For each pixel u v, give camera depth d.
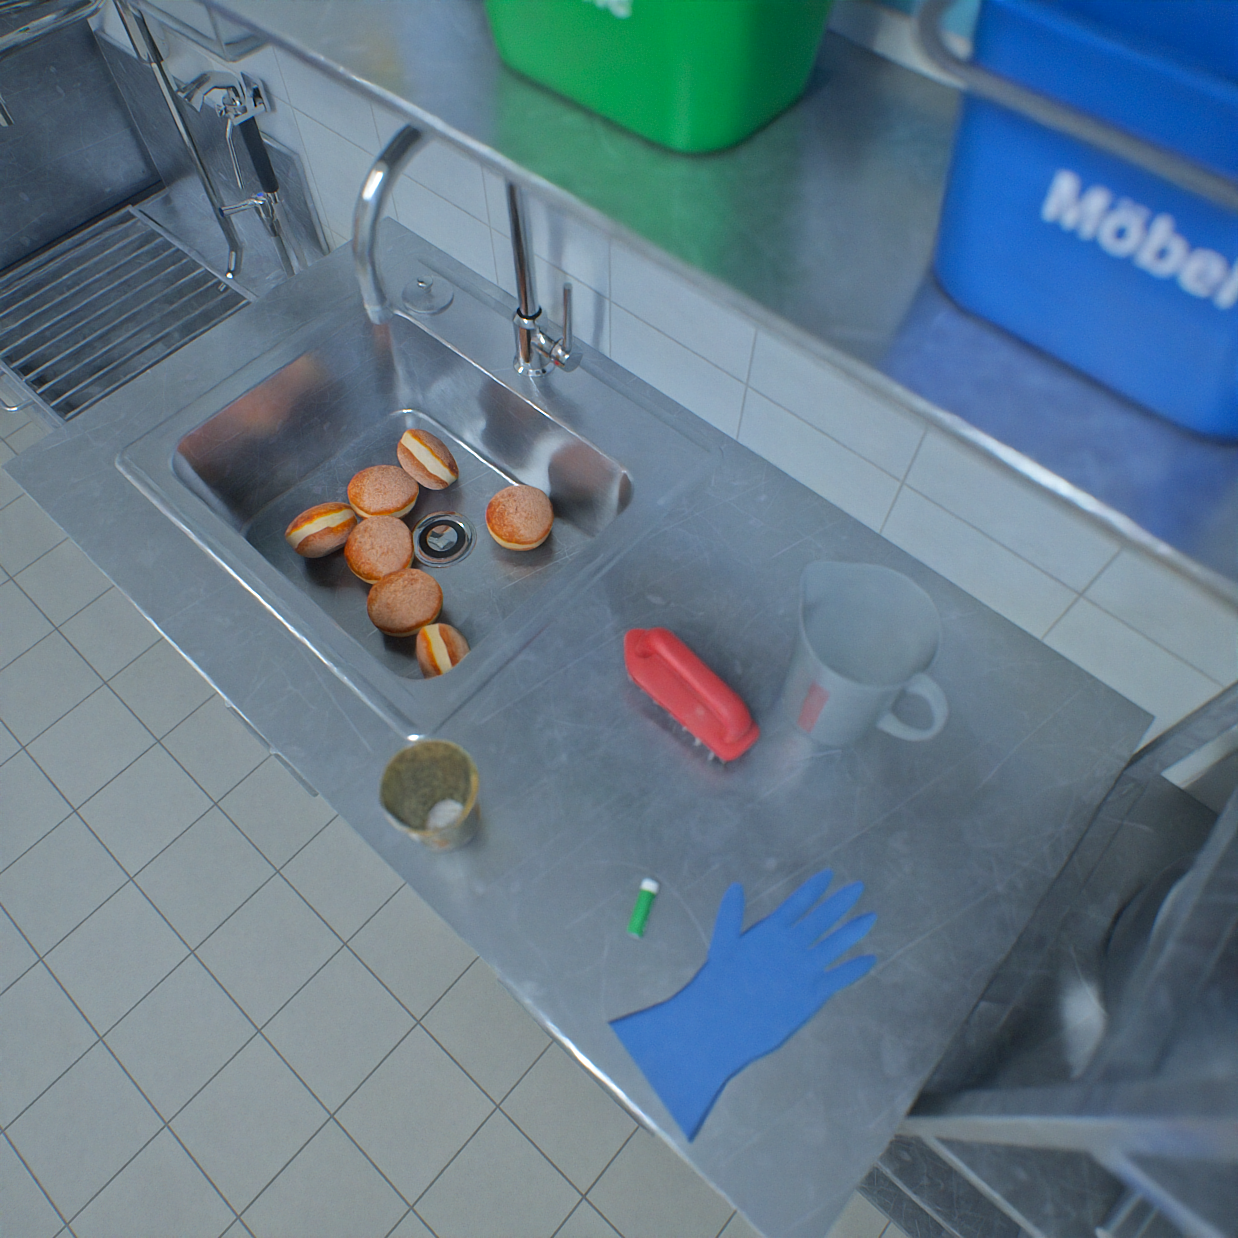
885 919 0.771
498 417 1.138
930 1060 0.716
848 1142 0.687
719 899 0.779
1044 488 0.431
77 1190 1.423
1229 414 0.416
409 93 0.583
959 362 0.464
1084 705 0.873
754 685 0.882
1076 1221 0.718
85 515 0.980
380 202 0.751
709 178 0.539
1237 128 0.325
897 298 0.487
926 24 0.376
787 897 0.780
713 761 0.842
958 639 0.909
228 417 1.068
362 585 1.135
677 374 1.030
